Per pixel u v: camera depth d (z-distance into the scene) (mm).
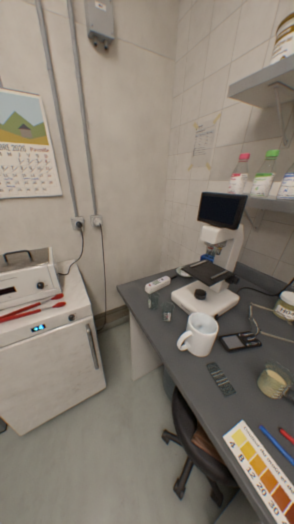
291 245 625
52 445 898
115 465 836
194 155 930
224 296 615
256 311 613
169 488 775
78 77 737
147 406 1052
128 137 958
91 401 1075
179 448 890
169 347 482
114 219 1133
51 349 713
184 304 589
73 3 658
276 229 657
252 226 698
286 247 640
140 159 1044
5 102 671
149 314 597
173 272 862
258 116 629
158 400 1081
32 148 769
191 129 911
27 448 888
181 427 570
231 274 540
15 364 658
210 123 805
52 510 723
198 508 729
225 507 731
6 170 758
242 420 337
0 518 706
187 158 980
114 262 1285
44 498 750
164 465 837
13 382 691
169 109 1000
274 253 682
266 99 530
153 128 1003
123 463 842
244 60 630
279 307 572
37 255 752
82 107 787
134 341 971
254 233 734
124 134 942
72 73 739
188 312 579
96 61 760
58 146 824
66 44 694
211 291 642
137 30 782
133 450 883
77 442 908
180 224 1164
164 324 557
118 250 1256
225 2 644
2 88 652
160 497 753
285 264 655
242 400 368
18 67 660
